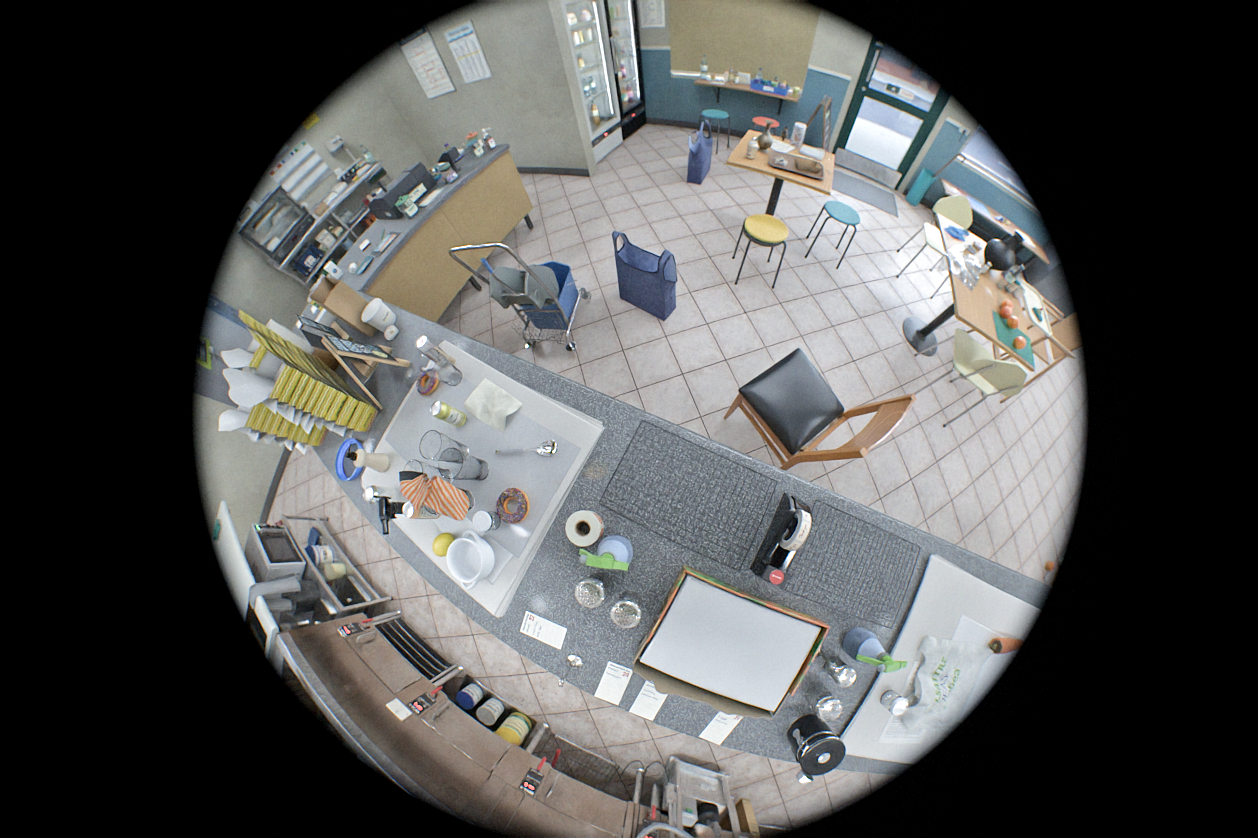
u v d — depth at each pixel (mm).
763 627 606
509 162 1766
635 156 2779
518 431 867
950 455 1482
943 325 1792
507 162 1751
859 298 1923
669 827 574
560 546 761
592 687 624
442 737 783
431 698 964
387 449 896
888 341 1790
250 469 1566
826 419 1210
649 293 1796
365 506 841
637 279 1754
